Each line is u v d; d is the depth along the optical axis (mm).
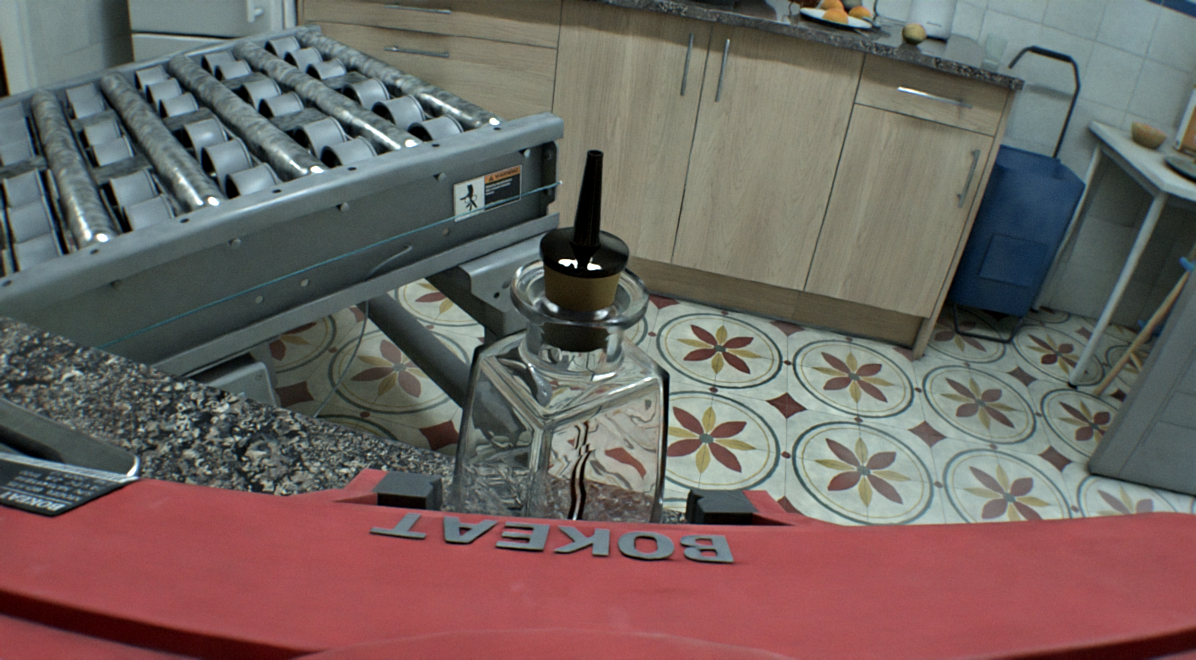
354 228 1026
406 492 119
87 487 74
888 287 2086
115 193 937
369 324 2024
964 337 2335
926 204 1936
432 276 1389
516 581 66
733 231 2105
